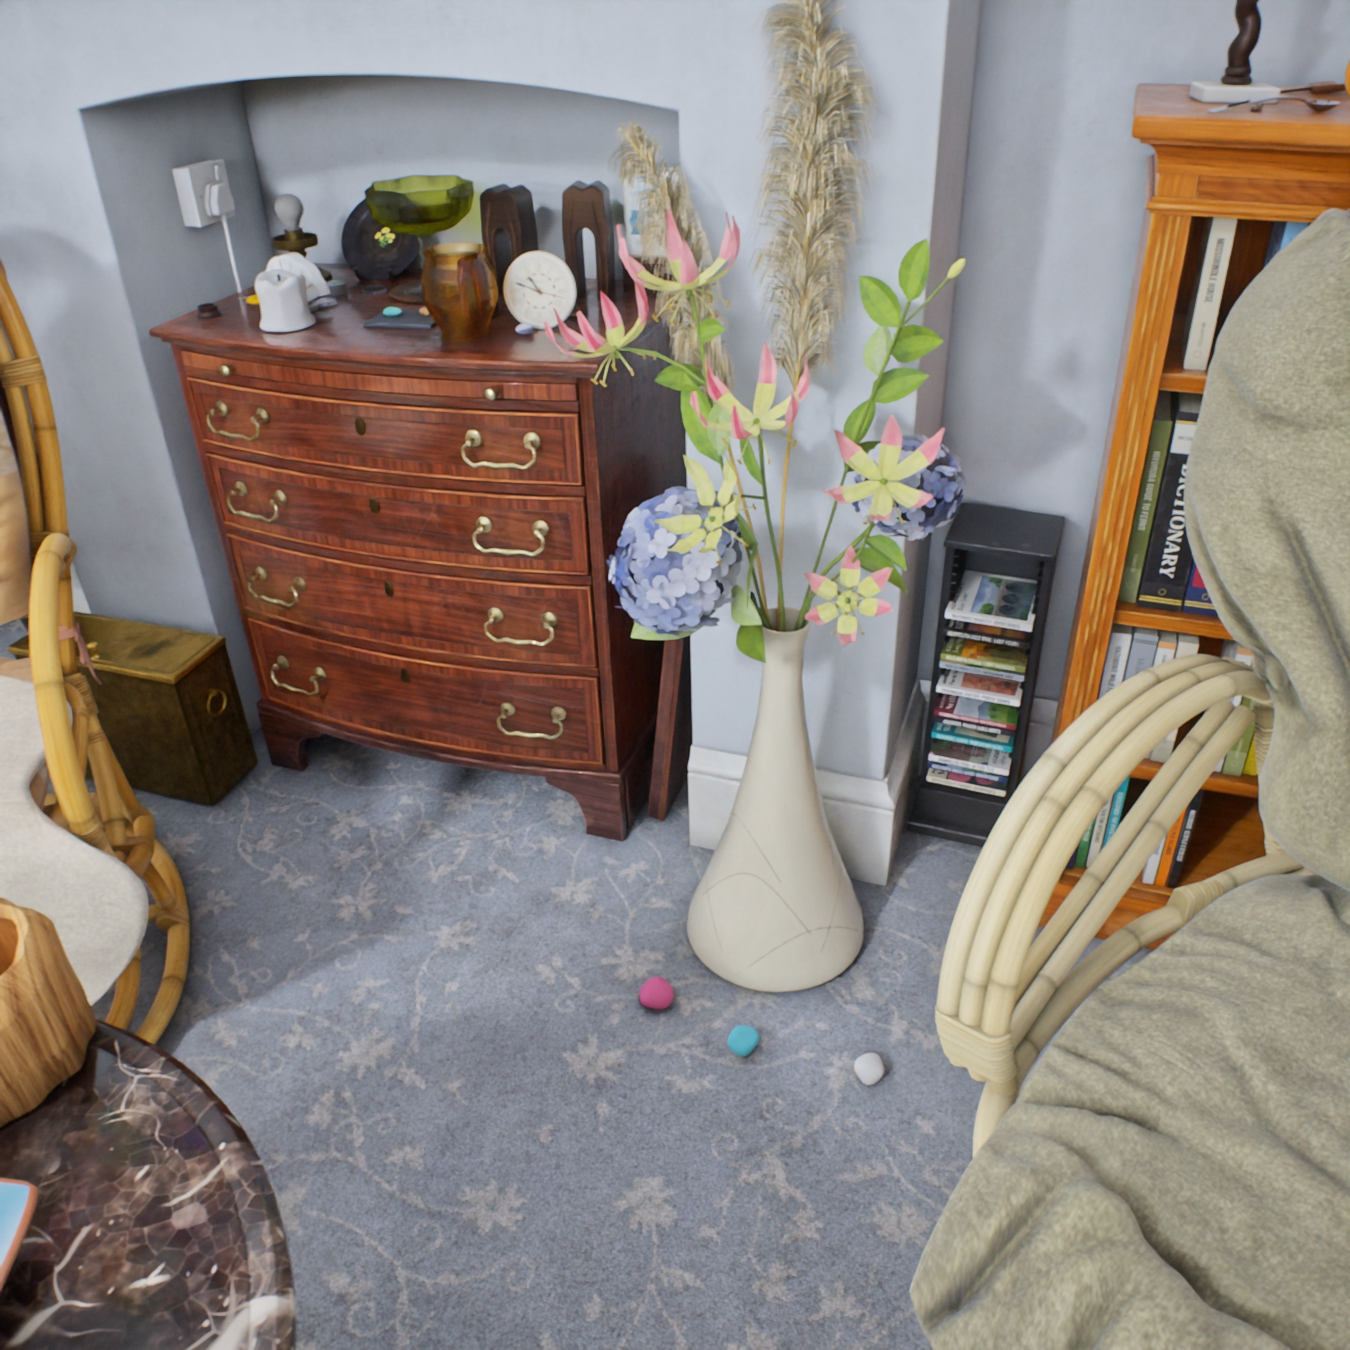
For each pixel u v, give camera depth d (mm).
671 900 1805
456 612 1752
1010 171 1520
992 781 1840
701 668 1746
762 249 1332
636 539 1337
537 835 1944
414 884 1849
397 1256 1318
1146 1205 785
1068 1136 835
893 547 1215
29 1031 769
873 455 1257
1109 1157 815
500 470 1603
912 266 1229
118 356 1807
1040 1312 733
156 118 1735
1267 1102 886
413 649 1819
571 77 1354
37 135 1642
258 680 2037
